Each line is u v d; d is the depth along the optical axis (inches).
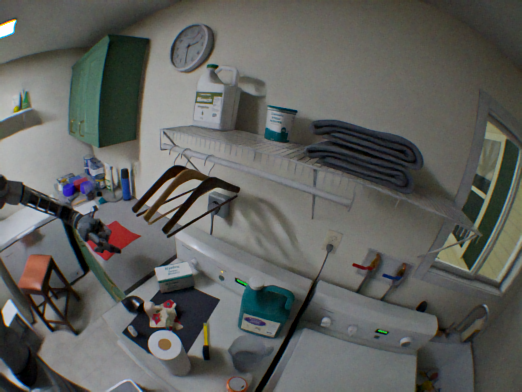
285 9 23.03
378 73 22.23
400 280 28.39
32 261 29.03
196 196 25.88
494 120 14.88
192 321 28.22
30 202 16.15
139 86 41.72
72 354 27.62
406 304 31.94
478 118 15.82
